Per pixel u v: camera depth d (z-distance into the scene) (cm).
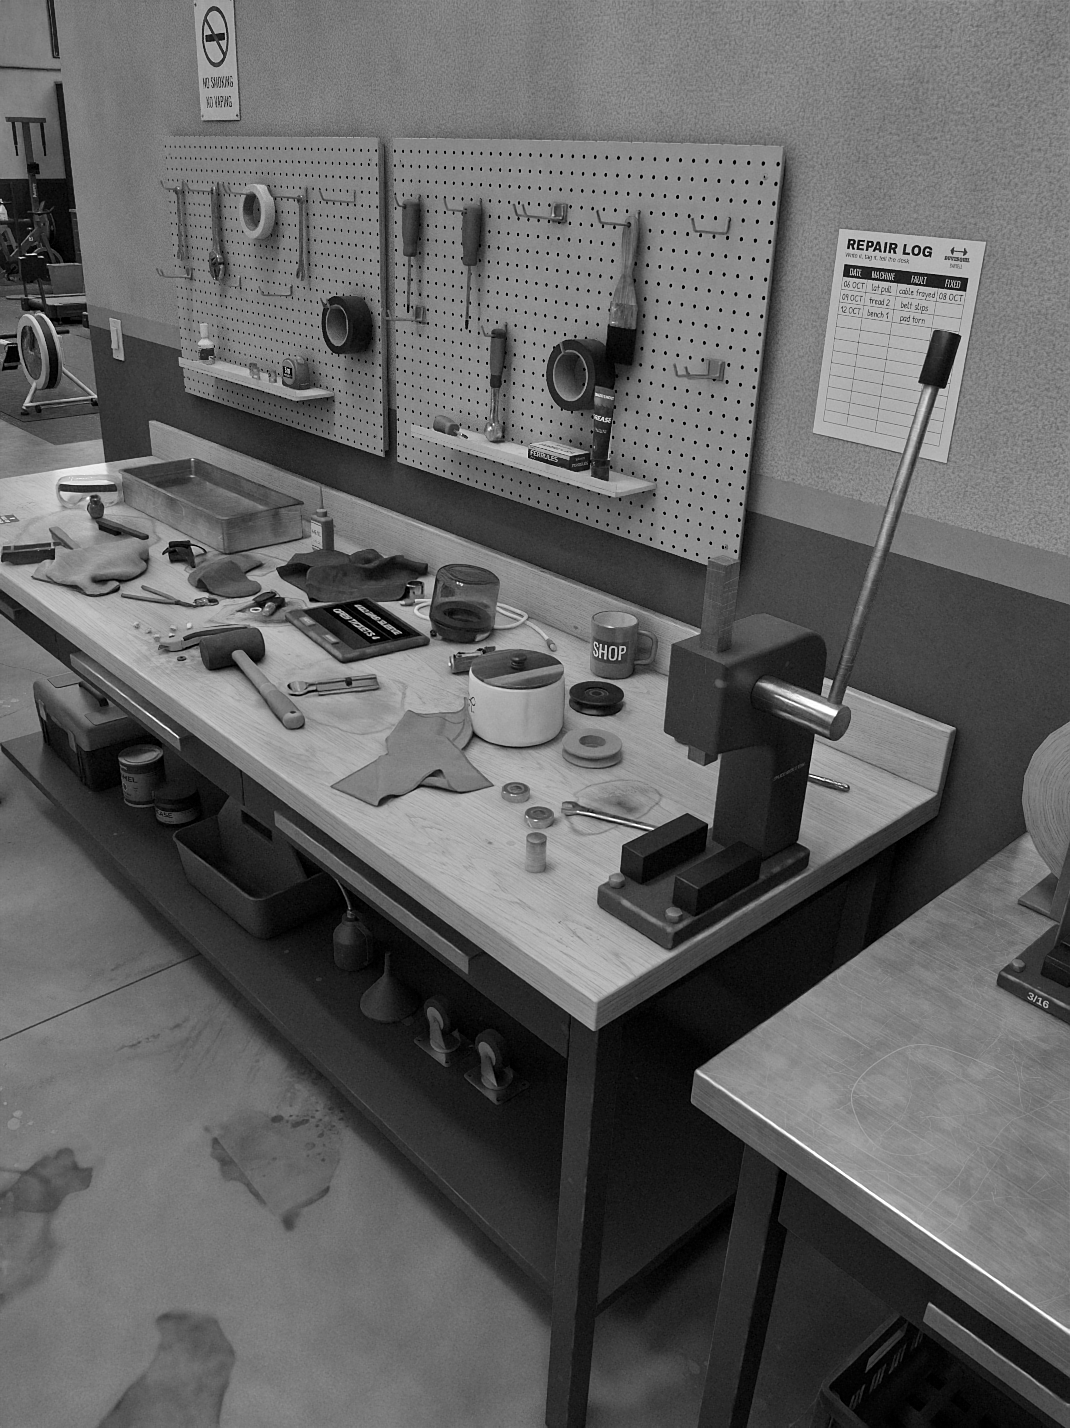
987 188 138.9
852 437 162.4
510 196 196.0
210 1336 181.1
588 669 201.6
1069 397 138.6
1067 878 135.2
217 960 237.5
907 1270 106.7
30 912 280.6
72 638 214.8
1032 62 130.9
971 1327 99.6
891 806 161.8
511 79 191.6
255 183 252.6
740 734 128.3
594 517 202.3
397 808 157.0
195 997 254.9
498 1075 208.2
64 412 799.8
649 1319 186.9
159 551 252.2
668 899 134.6
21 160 1689.7
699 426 179.4
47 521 269.8
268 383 252.5
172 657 200.4
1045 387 140.5
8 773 341.9
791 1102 109.9
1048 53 129.3
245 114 252.5
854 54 146.5
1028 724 154.4
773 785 137.3
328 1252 196.5
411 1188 209.7
